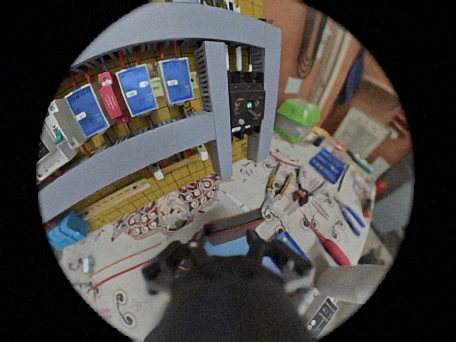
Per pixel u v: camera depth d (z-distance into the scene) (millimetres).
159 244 242
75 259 162
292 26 241
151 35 86
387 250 631
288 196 346
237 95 208
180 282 58
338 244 239
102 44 59
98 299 122
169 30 92
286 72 418
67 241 138
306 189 363
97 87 99
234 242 261
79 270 148
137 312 134
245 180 378
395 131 627
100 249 205
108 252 206
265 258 233
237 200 319
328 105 1089
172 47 136
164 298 168
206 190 352
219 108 214
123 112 127
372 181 353
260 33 147
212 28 114
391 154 757
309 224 272
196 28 105
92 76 96
